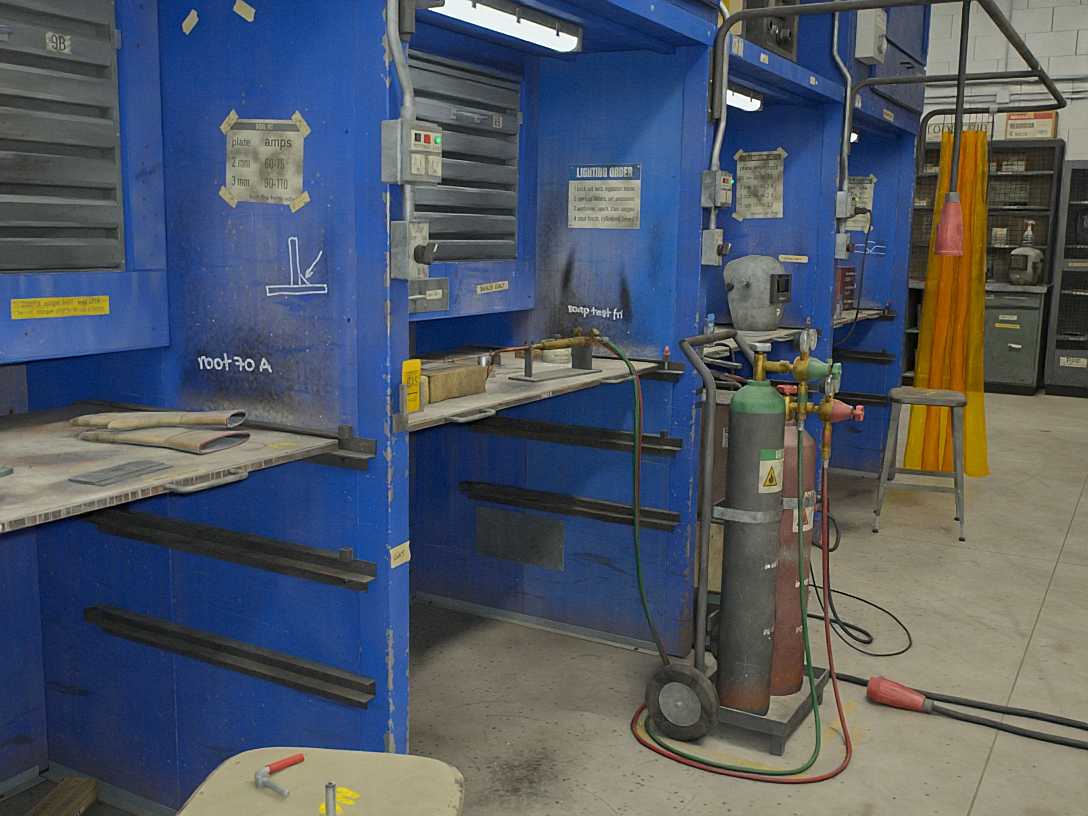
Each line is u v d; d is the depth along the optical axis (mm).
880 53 4396
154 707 2354
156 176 2107
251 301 2057
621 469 3355
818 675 3043
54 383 2382
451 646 3397
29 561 2475
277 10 1935
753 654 2749
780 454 2691
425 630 3528
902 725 2905
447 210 3062
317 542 2052
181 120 2088
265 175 1998
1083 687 3175
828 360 4460
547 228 3376
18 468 1698
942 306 9407
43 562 2484
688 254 3151
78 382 2341
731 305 4385
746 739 2807
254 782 1350
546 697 3038
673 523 3262
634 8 2607
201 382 2152
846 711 2984
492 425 3552
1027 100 9356
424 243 1892
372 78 1846
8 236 1912
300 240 1978
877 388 5813
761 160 4489
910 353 9800
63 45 1924
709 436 2696
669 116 3130
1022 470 6155
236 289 2073
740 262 4362
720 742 2788
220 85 2026
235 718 2229
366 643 2018
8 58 1881
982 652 3429
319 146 1928
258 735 2201
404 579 2009
